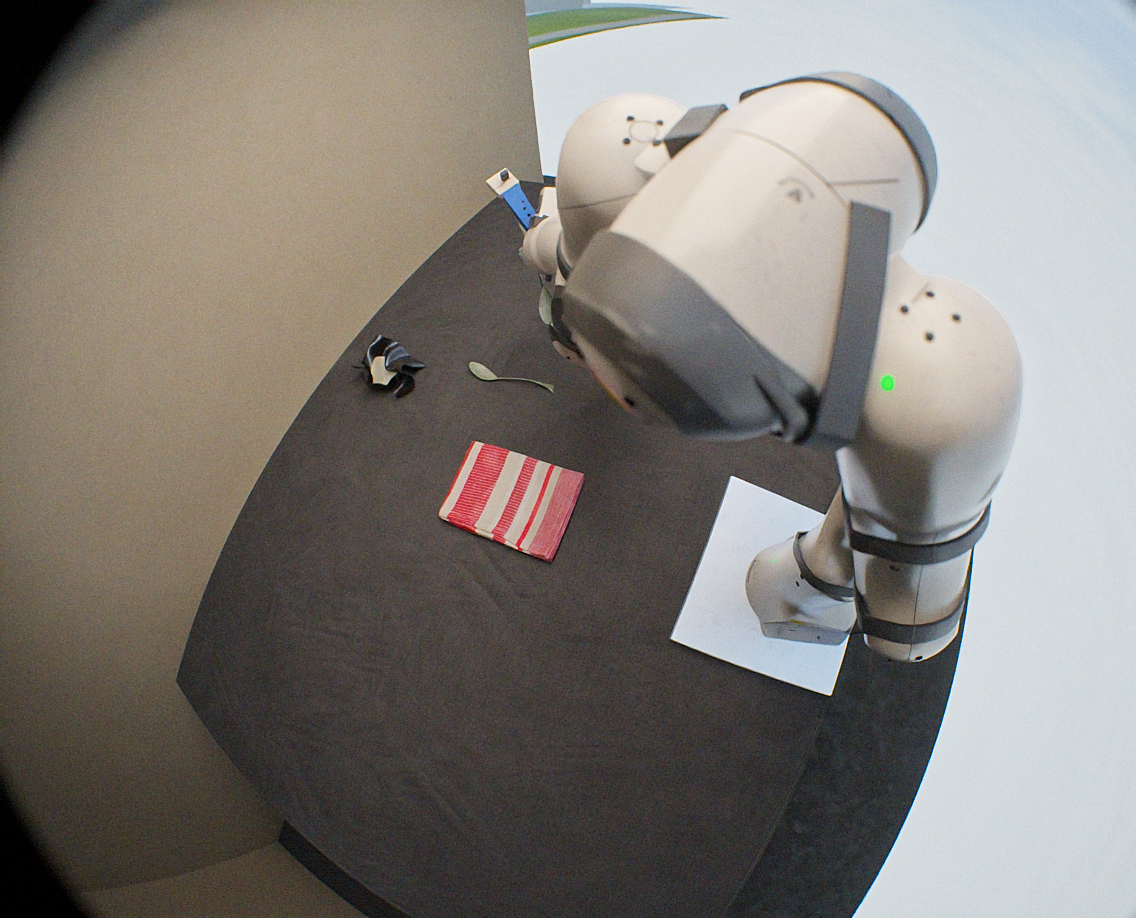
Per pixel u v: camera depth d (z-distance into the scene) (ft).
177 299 1.353
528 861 1.486
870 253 0.374
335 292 2.663
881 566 0.848
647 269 0.406
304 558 2.160
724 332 0.408
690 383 0.439
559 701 1.901
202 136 0.931
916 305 0.399
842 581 1.369
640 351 0.433
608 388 0.539
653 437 2.543
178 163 0.888
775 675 1.898
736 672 1.965
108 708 0.913
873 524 0.690
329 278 2.538
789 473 2.449
